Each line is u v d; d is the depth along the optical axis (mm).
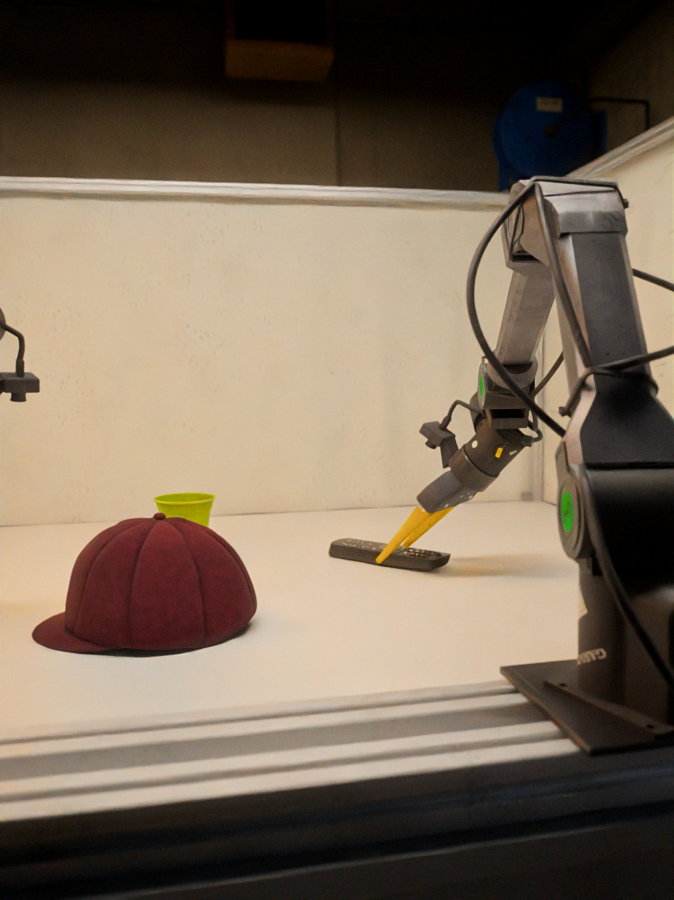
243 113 4024
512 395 838
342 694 604
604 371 486
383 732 473
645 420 481
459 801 418
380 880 395
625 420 481
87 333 1365
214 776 410
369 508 1489
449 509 1003
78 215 1347
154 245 1377
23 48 3811
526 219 589
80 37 3853
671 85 3130
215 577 732
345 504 1491
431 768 409
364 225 1451
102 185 1333
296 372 1446
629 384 491
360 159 4151
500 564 1020
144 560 718
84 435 1381
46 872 372
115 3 3822
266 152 4061
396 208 1462
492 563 1026
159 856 383
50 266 1346
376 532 1252
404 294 1480
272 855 395
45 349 1354
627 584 453
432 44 4168
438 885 413
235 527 1317
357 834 403
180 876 382
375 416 1484
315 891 388
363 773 405
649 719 440
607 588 460
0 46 3791
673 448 473
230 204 1400
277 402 1446
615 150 1198
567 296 511
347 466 1486
